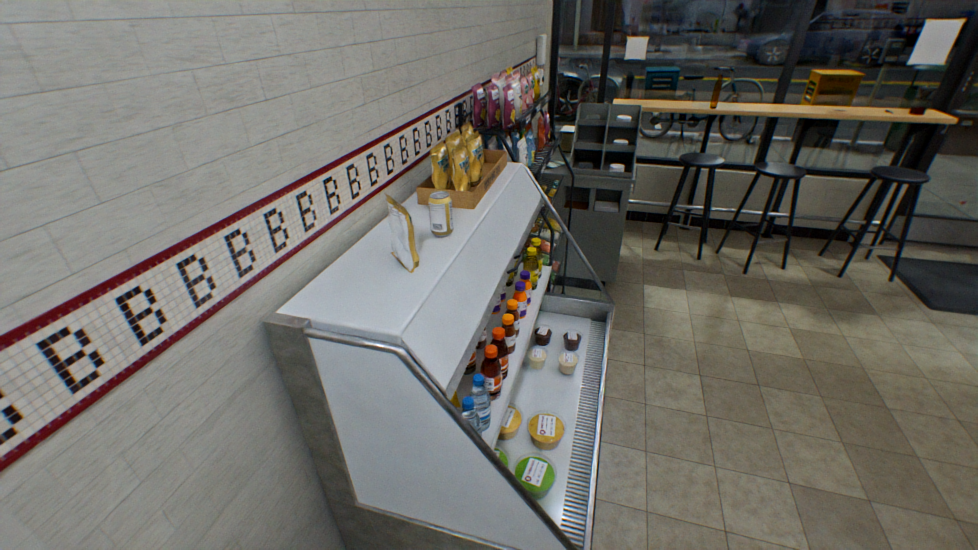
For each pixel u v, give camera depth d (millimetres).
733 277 3402
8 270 550
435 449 1038
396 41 1378
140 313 714
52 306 600
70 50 581
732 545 1733
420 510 1208
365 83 1246
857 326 2873
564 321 2158
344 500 1278
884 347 2697
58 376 615
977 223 3617
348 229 1262
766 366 2573
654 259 3658
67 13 572
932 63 3184
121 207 667
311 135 1057
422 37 1544
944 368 2537
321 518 1331
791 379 2483
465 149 1477
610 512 1853
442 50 1722
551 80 3922
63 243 602
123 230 675
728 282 3343
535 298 1859
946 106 3232
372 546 1387
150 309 729
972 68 3070
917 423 2214
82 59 595
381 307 983
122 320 688
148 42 673
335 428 1111
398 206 1051
